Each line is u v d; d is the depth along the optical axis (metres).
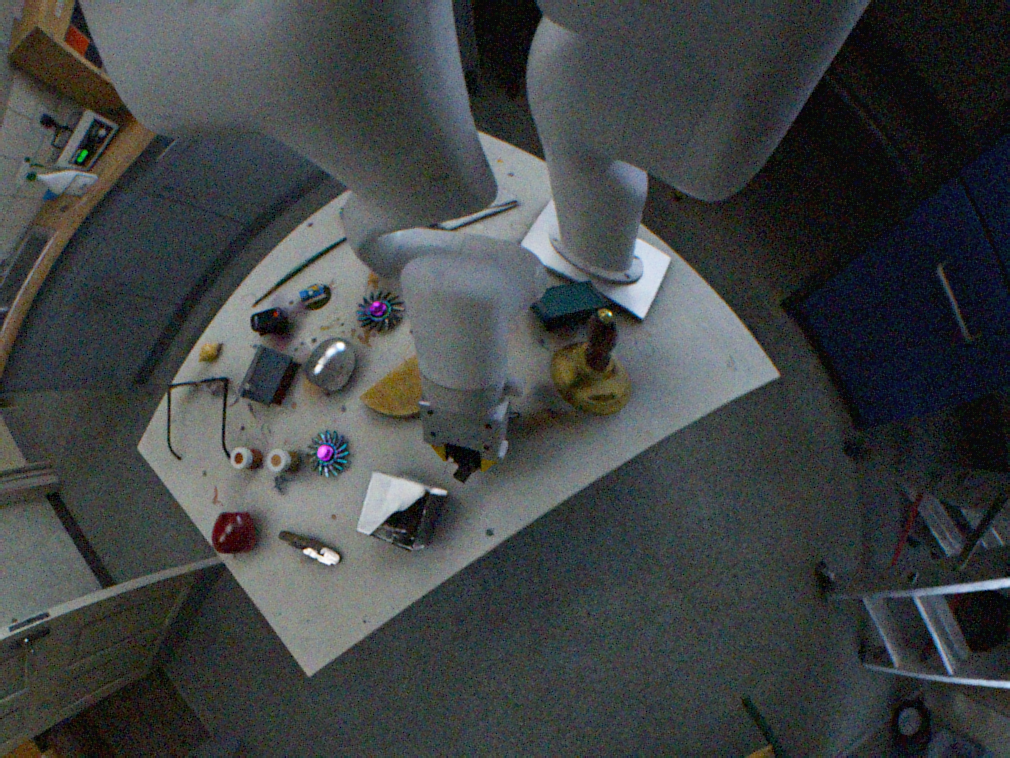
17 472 1.939
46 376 0.981
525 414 0.342
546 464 0.362
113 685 2.013
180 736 2.746
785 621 0.657
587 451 0.326
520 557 1.153
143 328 1.058
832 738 0.591
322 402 0.453
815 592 0.507
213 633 2.075
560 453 0.346
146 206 0.375
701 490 0.696
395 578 0.540
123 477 1.860
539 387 0.314
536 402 0.326
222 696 2.284
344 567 0.572
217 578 1.833
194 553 1.872
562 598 1.139
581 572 1.064
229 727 2.389
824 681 0.580
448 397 0.245
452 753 1.664
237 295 0.394
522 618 1.248
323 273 0.328
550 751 1.411
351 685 1.776
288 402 0.474
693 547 0.804
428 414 0.297
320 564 0.589
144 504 1.881
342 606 0.607
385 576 0.546
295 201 0.607
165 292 0.916
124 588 1.329
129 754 3.384
